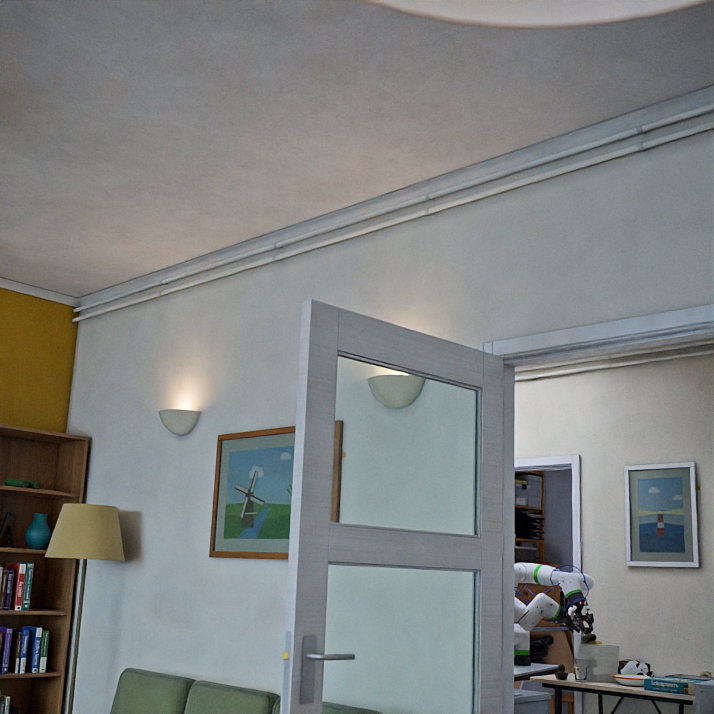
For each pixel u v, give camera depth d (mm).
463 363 3091
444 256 3562
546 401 6345
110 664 4569
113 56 2848
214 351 4473
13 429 4771
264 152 3464
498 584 3054
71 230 4349
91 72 2945
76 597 4903
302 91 3014
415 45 2726
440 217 3616
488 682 2951
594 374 6127
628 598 5655
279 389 4084
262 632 3856
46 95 3100
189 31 2700
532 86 2924
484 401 3140
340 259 3973
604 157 3091
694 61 2743
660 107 2995
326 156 3477
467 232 3505
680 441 5623
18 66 2924
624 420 5910
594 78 2862
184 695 3740
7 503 4975
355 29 2658
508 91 2961
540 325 3192
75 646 4367
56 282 5161
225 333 4440
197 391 4506
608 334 2987
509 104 3041
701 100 2915
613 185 3097
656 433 5741
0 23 2691
